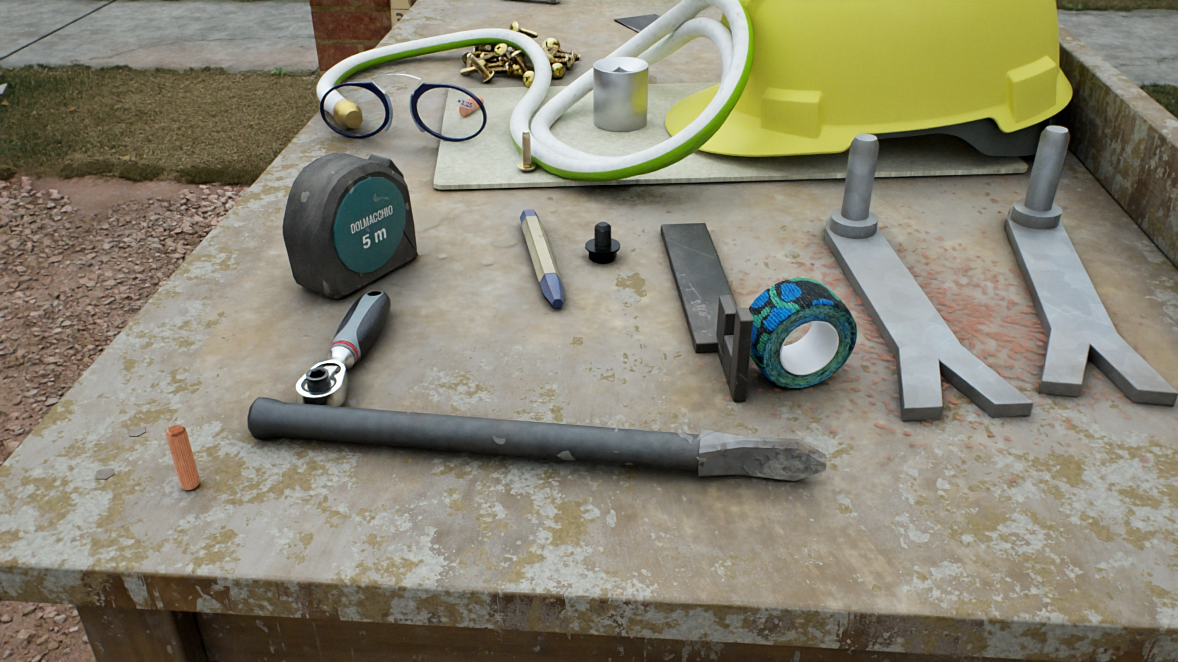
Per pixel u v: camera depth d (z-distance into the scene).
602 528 0.401
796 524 0.402
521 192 0.683
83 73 3.567
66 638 1.393
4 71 3.572
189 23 4.162
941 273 0.580
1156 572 0.379
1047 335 0.518
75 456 0.443
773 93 0.690
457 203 0.668
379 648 0.471
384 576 0.380
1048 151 0.592
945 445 0.445
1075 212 0.649
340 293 0.552
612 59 0.775
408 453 0.443
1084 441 0.446
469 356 0.509
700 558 0.387
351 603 0.383
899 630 0.367
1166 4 4.246
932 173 0.698
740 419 0.462
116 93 3.371
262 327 0.535
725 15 0.689
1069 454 0.439
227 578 0.382
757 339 0.464
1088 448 0.442
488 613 0.380
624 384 0.487
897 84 0.654
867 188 0.591
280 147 2.950
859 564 0.383
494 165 0.711
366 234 0.552
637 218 0.646
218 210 2.585
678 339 0.522
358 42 2.340
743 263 0.593
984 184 0.688
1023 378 0.487
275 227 0.639
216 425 0.462
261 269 0.591
